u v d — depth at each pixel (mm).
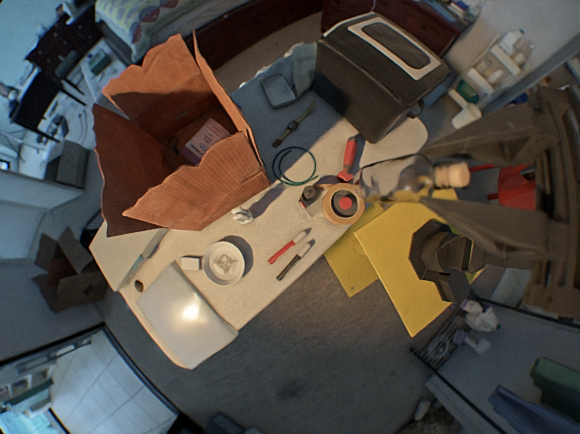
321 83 491
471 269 357
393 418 1026
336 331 1151
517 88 772
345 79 408
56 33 894
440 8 683
